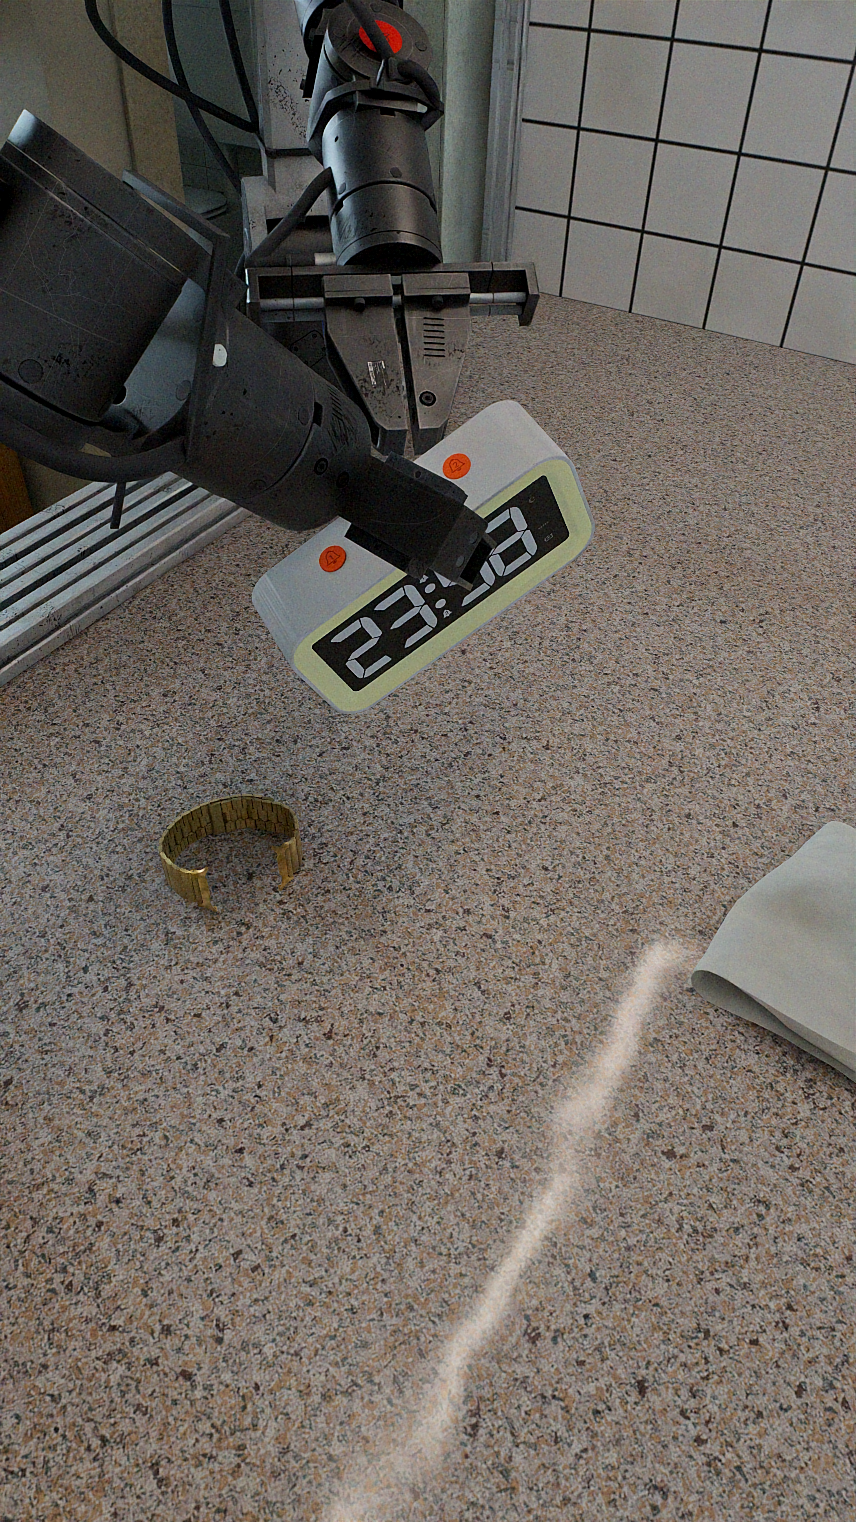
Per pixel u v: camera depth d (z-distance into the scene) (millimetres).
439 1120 433
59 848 541
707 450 918
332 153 499
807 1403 354
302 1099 438
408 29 506
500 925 511
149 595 721
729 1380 359
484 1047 459
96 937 499
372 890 526
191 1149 420
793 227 1036
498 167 1138
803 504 847
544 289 1224
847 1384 359
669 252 1119
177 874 501
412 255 486
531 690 652
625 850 551
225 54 2927
